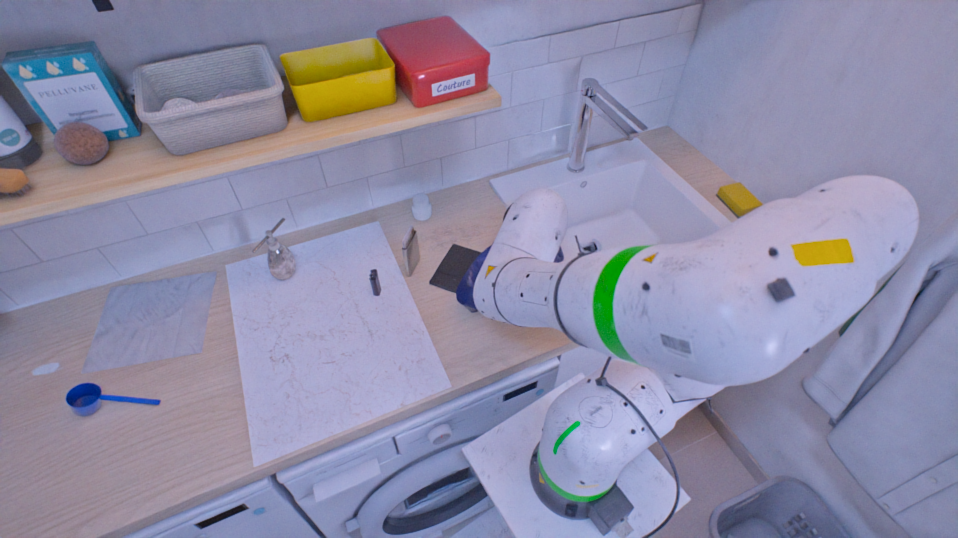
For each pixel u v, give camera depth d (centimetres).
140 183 80.7
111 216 107.5
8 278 107.5
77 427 94.5
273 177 117.0
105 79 80.7
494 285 74.8
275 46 98.9
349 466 101.4
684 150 153.5
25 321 110.2
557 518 86.6
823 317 40.1
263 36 96.8
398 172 131.1
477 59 93.4
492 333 108.8
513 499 88.6
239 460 90.5
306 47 101.5
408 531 135.0
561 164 145.9
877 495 97.7
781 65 121.1
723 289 38.6
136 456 91.0
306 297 114.9
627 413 73.4
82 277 114.4
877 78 103.1
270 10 94.3
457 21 110.9
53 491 87.0
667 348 42.1
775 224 42.9
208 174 84.3
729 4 129.1
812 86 115.8
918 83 97.0
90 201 79.4
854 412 96.8
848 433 99.2
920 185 101.9
